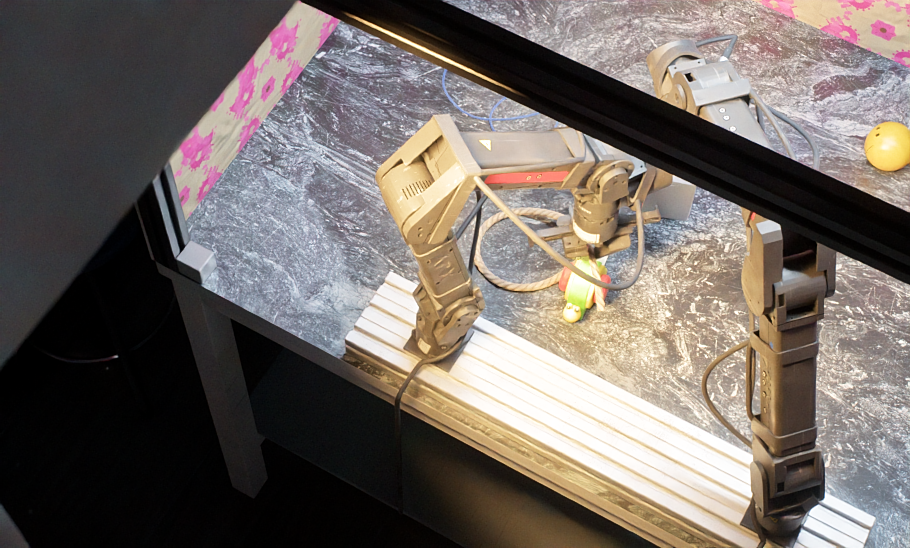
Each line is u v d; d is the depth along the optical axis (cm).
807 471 173.5
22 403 290.8
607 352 200.3
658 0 230.6
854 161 216.1
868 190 213.6
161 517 279.6
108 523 278.8
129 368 277.0
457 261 174.6
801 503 176.8
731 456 188.8
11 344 44.8
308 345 201.4
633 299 204.4
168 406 290.8
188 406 290.9
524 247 208.3
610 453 188.7
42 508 280.1
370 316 198.0
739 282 205.9
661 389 197.7
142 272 305.6
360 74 222.9
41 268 44.3
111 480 283.1
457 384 194.0
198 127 200.0
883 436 194.6
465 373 194.0
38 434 287.6
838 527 184.1
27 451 285.8
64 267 45.6
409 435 262.6
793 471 173.2
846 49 226.2
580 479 191.2
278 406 265.1
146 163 47.3
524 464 194.7
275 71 214.5
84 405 290.7
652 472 187.5
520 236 209.2
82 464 284.6
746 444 179.7
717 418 179.9
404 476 258.8
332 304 203.5
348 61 224.1
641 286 205.4
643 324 202.5
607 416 191.2
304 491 282.4
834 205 121.3
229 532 278.2
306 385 267.2
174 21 44.7
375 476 258.7
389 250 207.8
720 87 167.3
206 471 284.2
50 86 40.2
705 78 169.1
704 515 184.8
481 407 191.6
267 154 215.6
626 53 225.4
